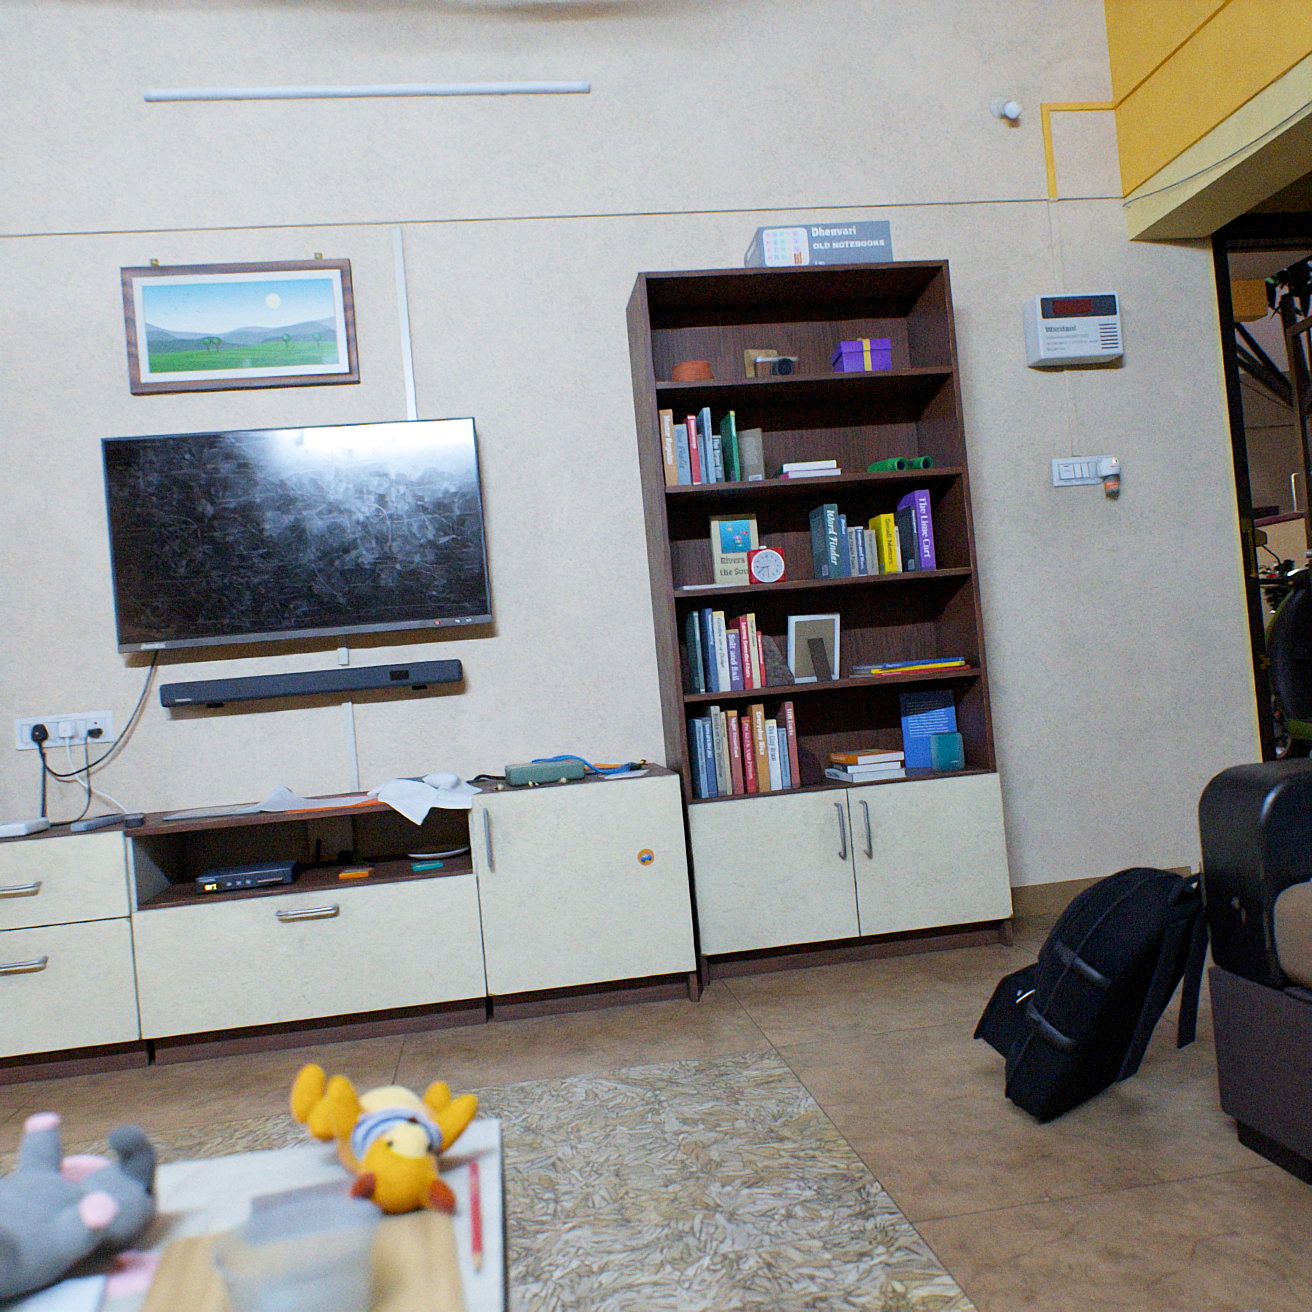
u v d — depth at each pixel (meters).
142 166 3.084
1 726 3.010
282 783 3.101
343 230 3.163
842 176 3.345
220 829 3.069
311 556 3.032
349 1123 0.858
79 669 3.040
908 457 3.353
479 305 3.207
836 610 3.312
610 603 3.233
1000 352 3.409
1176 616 3.460
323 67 3.155
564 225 3.245
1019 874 3.372
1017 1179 1.728
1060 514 3.420
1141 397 3.465
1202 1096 1.971
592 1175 1.874
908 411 3.357
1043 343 3.321
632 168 3.263
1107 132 3.460
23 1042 2.576
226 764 3.083
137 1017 2.610
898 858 2.993
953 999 2.638
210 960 2.635
